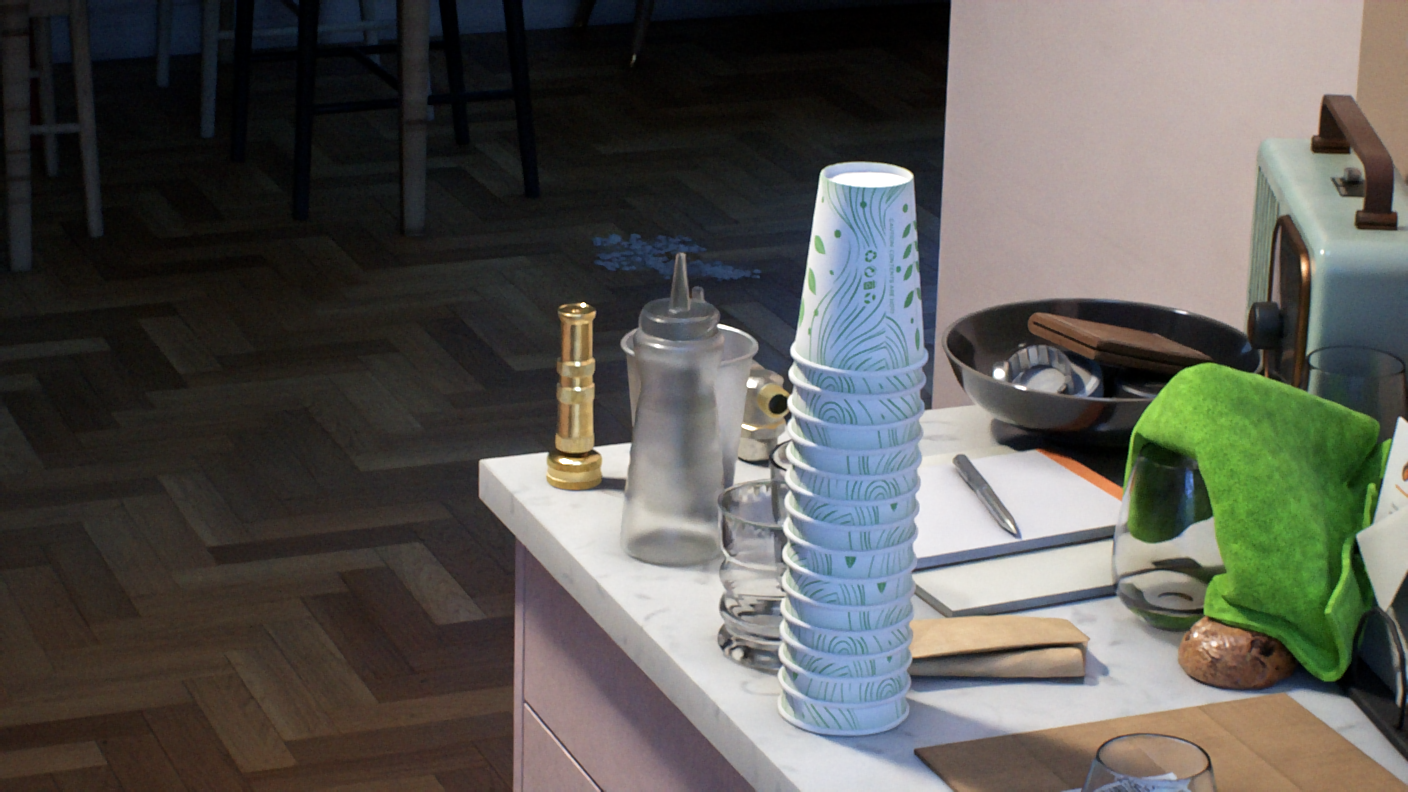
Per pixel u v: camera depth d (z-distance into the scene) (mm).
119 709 4355
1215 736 2174
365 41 7264
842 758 2141
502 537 4921
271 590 4722
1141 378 2656
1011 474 2552
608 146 6811
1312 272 2462
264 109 7006
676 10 7786
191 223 6275
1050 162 3289
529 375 5558
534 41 7575
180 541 4875
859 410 2106
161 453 5194
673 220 6363
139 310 5811
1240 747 2160
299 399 5428
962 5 3426
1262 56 2921
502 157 6721
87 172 6145
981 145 3418
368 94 7131
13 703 4362
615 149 6793
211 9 6729
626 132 6909
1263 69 2921
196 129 6857
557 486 2551
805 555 2148
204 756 4237
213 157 6675
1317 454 2345
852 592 2142
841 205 2081
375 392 5466
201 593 4705
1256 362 2653
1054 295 3308
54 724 4308
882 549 2135
